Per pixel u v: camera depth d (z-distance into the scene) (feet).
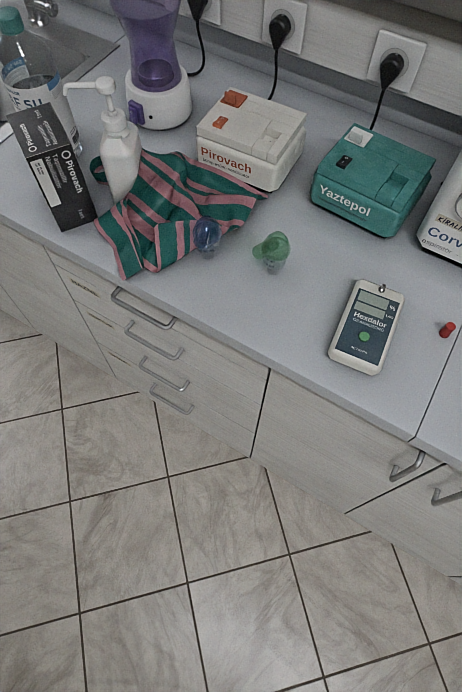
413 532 3.637
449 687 4.071
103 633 4.217
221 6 2.886
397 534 3.936
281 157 2.574
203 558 4.515
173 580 4.423
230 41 3.230
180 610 4.309
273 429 3.456
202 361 3.102
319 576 4.458
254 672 4.100
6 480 4.827
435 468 2.497
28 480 4.830
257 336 2.312
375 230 2.541
